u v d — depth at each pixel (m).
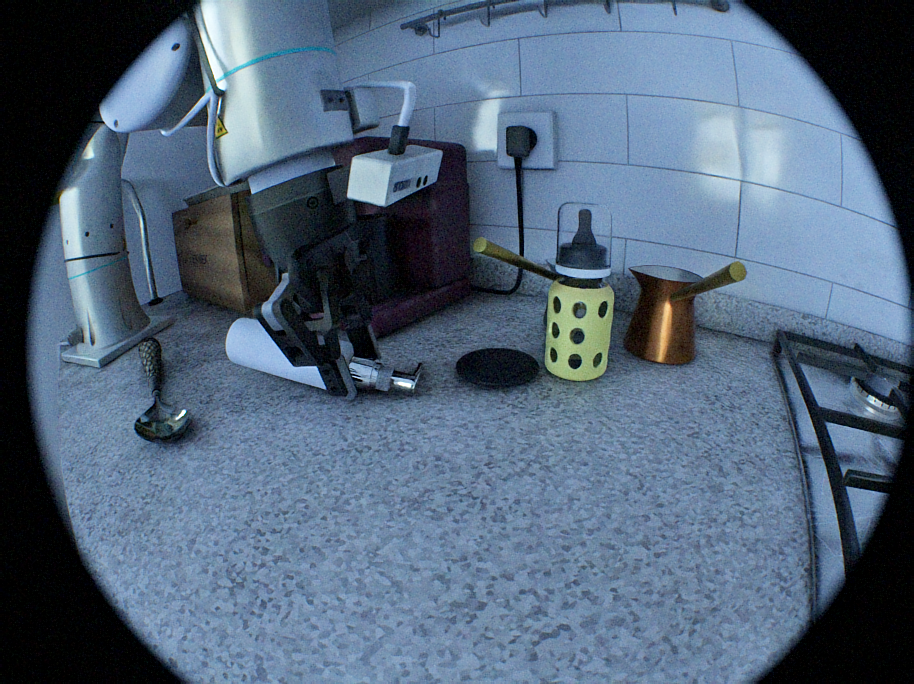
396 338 0.437
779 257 0.369
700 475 0.215
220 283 0.533
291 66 0.170
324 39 0.182
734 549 0.156
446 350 0.405
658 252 0.461
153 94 0.153
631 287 0.492
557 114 0.457
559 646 0.125
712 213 0.402
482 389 0.331
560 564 0.168
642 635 0.123
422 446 0.261
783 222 0.350
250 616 0.129
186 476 0.213
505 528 0.193
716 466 0.220
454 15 0.455
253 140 0.183
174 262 0.729
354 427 0.280
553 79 0.437
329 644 0.124
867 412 0.230
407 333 0.450
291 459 0.243
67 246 0.327
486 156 0.536
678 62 0.340
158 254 0.686
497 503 0.211
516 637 0.132
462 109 0.523
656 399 0.305
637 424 0.274
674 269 0.389
